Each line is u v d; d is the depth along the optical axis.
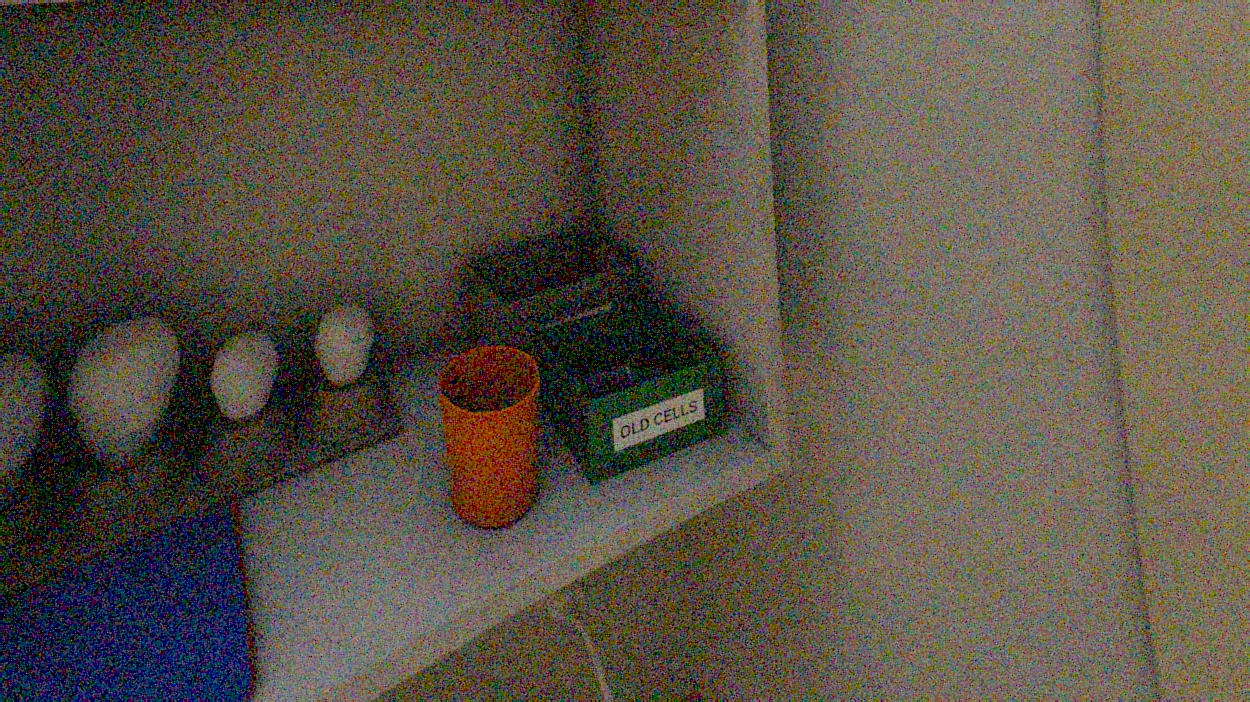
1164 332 0.312
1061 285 0.356
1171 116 0.301
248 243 0.486
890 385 0.450
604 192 0.589
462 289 0.561
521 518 0.384
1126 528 0.347
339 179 0.513
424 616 0.335
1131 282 0.320
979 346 0.396
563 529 0.376
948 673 0.440
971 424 0.405
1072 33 0.341
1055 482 0.371
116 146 0.449
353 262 0.520
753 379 0.433
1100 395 0.348
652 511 0.386
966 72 0.387
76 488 0.428
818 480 0.514
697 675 0.681
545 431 0.448
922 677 0.457
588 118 0.606
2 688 0.317
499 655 0.591
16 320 0.431
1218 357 0.299
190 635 0.326
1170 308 0.309
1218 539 0.308
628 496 0.395
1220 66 0.288
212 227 0.476
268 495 0.413
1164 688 0.333
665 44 0.490
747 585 0.600
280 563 0.369
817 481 0.515
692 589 0.675
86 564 0.373
